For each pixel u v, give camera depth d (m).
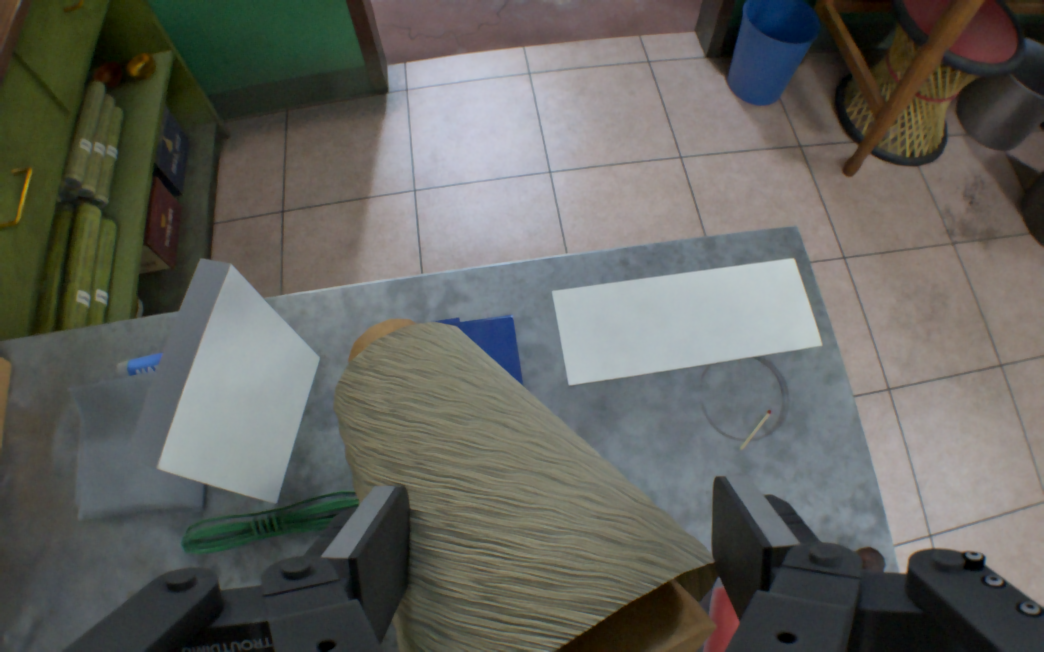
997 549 1.186
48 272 0.993
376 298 0.550
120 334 0.544
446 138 1.617
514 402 0.163
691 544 0.133
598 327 0.532
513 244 1.494
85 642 0.075
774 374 0.514
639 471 0.488
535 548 0.124
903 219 1.499
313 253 1.501
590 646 0.117
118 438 0.501
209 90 1.556
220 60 1.470
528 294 0.547
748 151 1.582
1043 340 1.363
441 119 1.641
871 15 1.596
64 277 0.991
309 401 0.516
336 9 1.397
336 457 0.498
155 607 0.085
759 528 0.106
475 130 1.624
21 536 0.474
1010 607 0.070
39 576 0.461
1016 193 1.527
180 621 0.082
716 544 0.133
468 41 1.749
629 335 0.529
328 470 0.494
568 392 0.514
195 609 0.086
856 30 1.651
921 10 1.268
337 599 0.089
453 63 1.717
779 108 1.636
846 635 0.071
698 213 1.514
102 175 1.147
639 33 1.748
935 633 0.079
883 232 1.485
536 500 0.133
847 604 0.078
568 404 0.510
